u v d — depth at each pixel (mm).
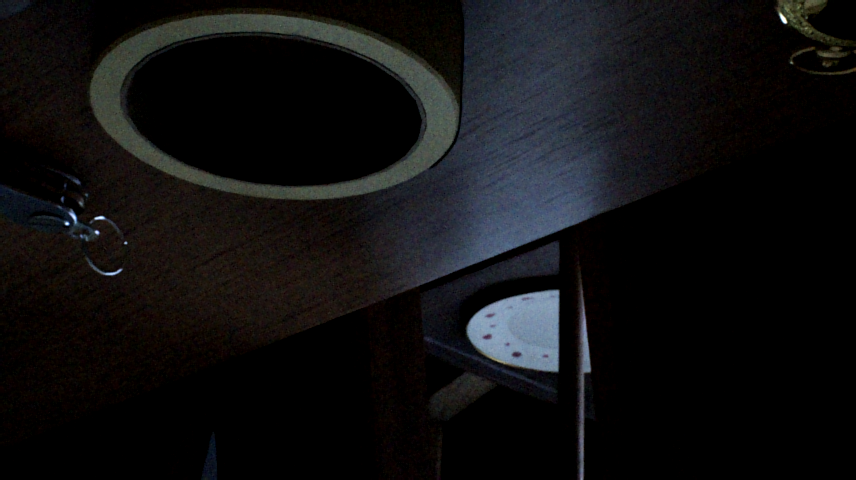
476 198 512
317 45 434
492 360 2337
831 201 544
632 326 599
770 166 565
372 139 440
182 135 436
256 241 547
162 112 432
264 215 529
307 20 369
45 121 478
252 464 704
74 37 436
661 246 593
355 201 517
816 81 440
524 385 2386
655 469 283
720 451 556
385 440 669
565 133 472
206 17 370
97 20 404
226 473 716
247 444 710
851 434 519
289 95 456
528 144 478
